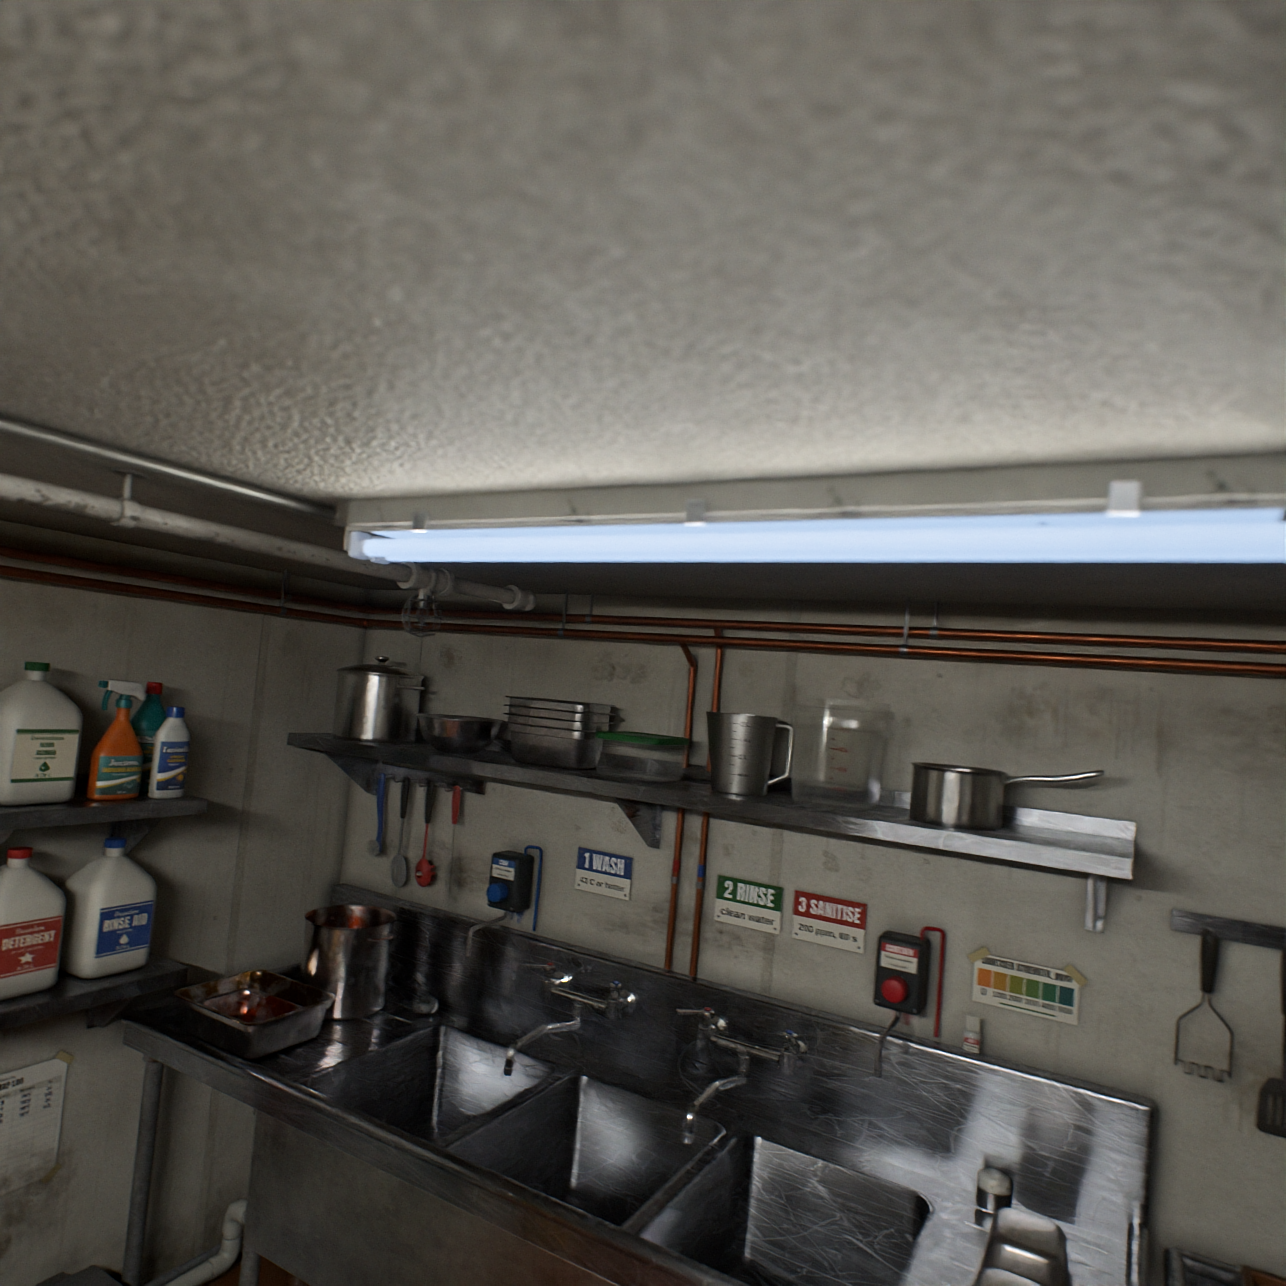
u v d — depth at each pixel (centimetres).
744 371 67.1
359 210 48.3
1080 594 163.3
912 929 190.9
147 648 220.9
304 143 42.5
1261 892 161.1
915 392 68.4
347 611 275.3
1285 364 57.6
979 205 42.8
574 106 38.1
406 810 267.0
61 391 88.5
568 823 237.5
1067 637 175.3
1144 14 30.6
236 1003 227.5
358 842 275.9
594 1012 222.5
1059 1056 174.9
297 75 37.6
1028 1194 171.0
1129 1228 160.9
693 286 53.9
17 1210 201.4
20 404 94.8
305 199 47.7
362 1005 235.1
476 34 34.3
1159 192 40.5
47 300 65.1
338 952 232.6
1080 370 61.4
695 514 100.9
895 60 33.8
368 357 71.1
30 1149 202.8
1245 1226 158.1
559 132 40.0
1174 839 168.5
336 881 277.0
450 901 255.5
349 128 41.0
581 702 229.0
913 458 86.0
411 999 252.5
